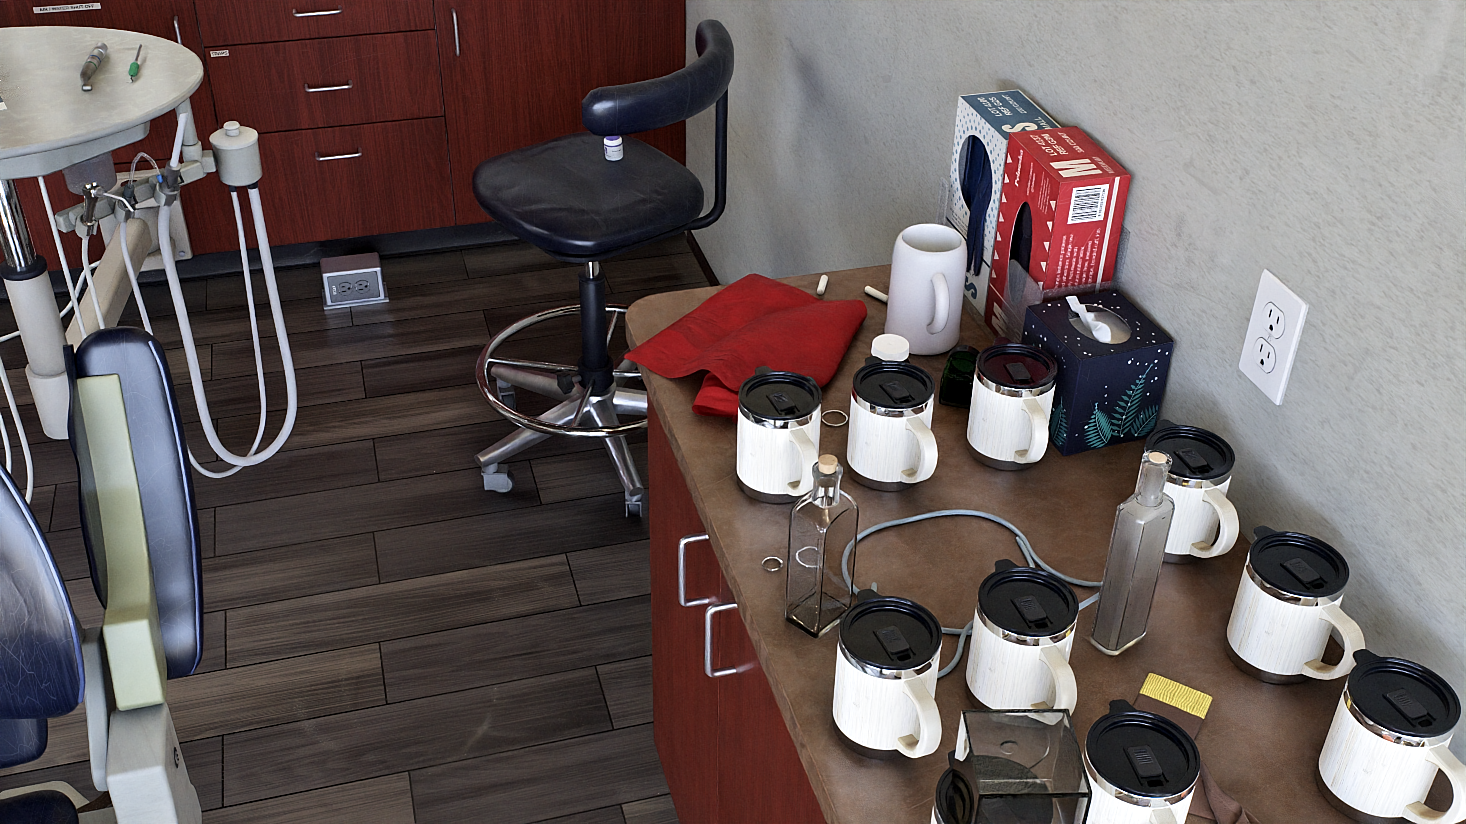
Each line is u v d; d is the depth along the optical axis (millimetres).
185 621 1642
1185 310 1552
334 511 2856
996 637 1237
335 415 3118
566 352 3338
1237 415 1487
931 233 1761
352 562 2735
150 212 3272
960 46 2005
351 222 3526
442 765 2342
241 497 2885
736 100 3149
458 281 3588
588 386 2885
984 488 1557
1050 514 1524
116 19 3121
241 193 3410
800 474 1513
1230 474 1422
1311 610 1277
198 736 2380
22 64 2488
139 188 2461
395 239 3670
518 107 3483
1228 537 1390
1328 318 1325
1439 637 1242
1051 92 1771
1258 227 1407
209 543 2770
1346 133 1265
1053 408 1608
